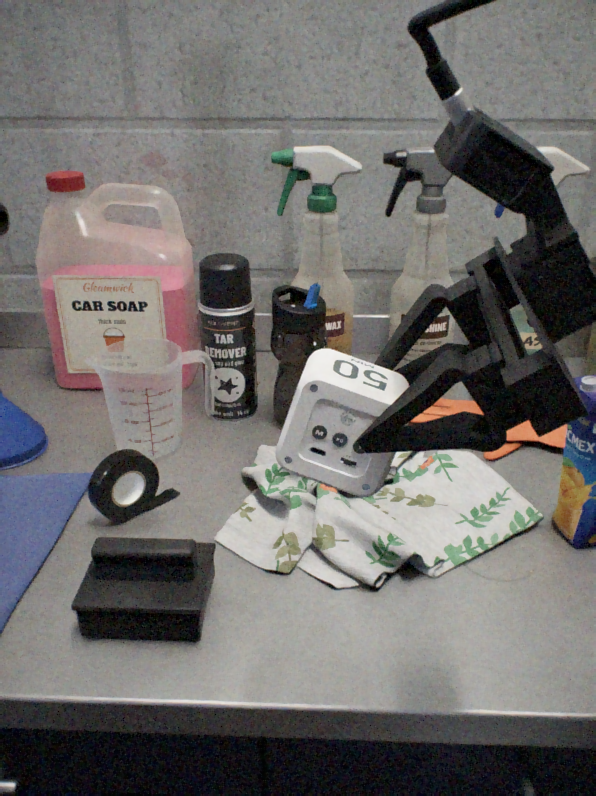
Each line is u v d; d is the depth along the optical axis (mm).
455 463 799
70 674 579
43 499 777
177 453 863
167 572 615
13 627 623
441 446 385
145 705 558
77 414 945
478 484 784
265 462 822
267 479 757
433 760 625
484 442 376
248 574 680
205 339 881
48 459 852
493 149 331
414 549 667
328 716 554
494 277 447
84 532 735
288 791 653
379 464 416
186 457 856
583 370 1056
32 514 756
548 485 805
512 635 614
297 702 556
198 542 662
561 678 575
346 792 650
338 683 571
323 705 554
